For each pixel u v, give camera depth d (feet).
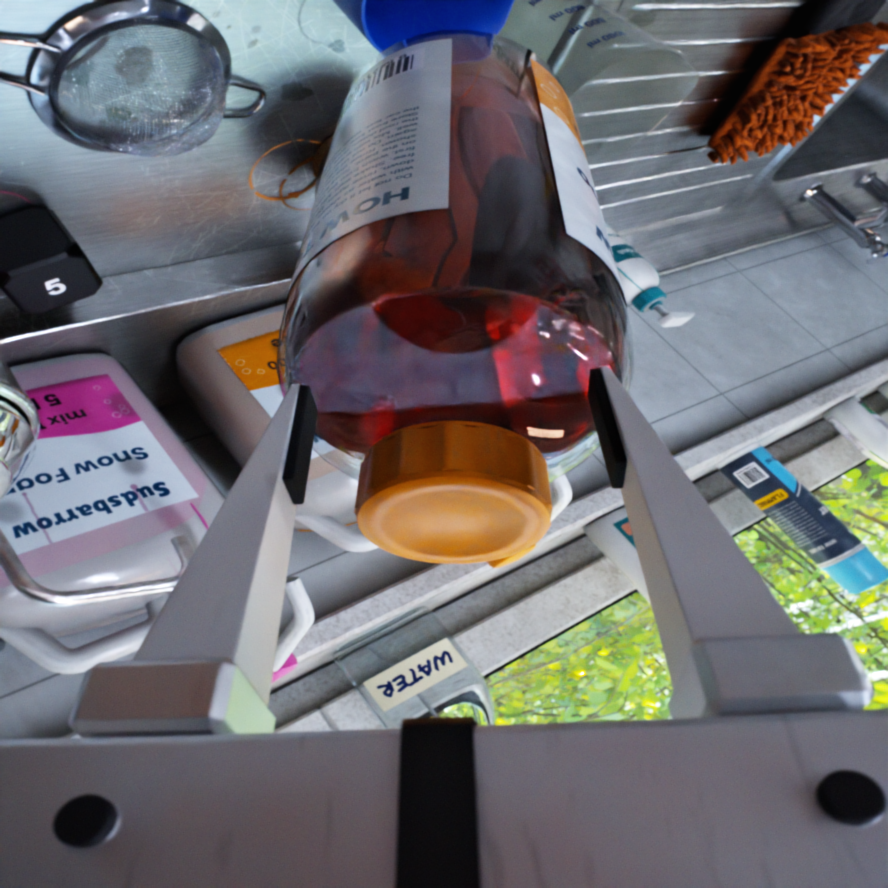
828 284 4.320
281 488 0.478
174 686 0.348
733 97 3.047
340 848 0.257
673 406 3.431
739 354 3.760
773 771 0.265
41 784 0.281
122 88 1.643
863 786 0.253
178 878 0.253
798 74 2.908
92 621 1.953
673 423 3.371
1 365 1.284
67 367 2.101
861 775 0.256
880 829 0.248
